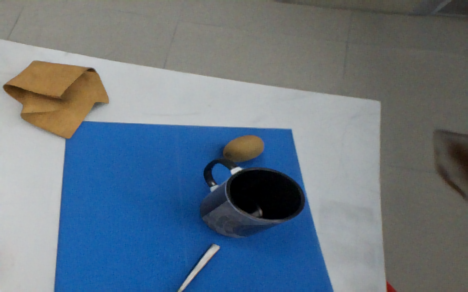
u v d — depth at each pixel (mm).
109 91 670
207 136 633
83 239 552
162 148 621
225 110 657
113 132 632
